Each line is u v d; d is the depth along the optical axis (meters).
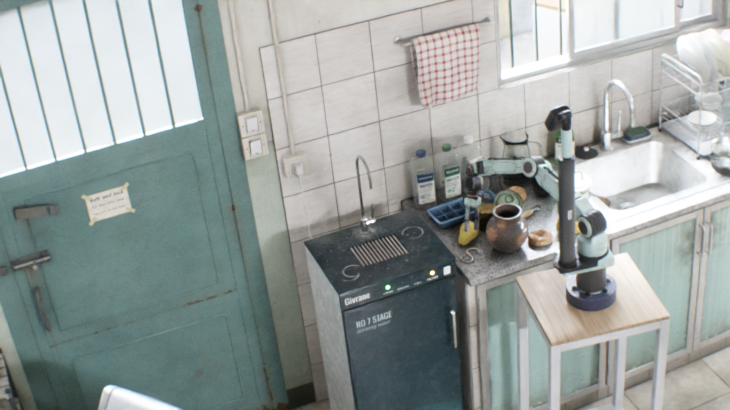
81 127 3.755
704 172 4.351
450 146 4.247
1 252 3.841
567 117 3.337
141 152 3.885
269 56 3.890
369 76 4.079
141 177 3.931
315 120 4.079
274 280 4.348
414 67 4.084
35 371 4.119
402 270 3.863
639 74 4.553
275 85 3.951
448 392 4.196
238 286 4.300
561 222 3.529
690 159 4.442
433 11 4.053
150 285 4.150
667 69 4.508
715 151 4.403
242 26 3.808
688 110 4.750
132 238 4.030
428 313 3.973
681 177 4.497
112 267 4.053
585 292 3.713
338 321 3.920
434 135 4.307
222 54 3.824
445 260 3.889
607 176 4.571
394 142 4.252
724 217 4.308
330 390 4.393
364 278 3.844
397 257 3.930
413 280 3.877
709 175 4.329
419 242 3.994
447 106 4.267
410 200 4.385
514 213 4.017
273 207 4.193
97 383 4.261
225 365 4.454
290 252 4.316
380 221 4.130
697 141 4.398
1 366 3.926
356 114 4.132
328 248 4.015
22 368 4.095
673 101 4.603
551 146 4.549
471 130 4.361
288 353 4.541
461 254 4.051
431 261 3.891
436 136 4.312
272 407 4.645
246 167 4.070
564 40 6.054
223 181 4.063
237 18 3.787
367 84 4.091
